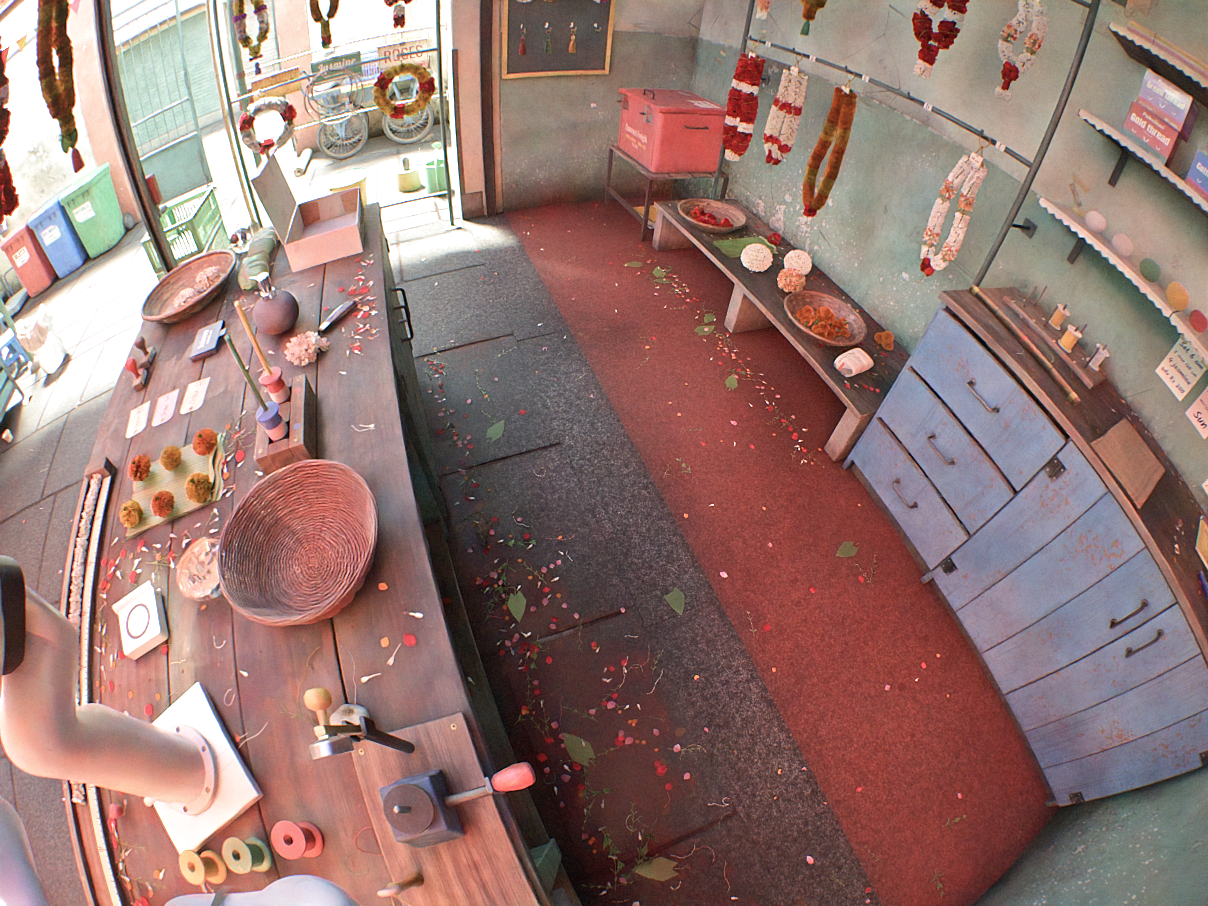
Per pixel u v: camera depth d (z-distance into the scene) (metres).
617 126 2.527
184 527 0.614
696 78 2.365
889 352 1.805
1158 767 0.642
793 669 1.319
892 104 1.402
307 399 0.735
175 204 1.829
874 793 1.105
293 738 0.478
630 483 1.639
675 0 1.935
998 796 1.073
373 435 0.764
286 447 0.657
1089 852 0.678
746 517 1.608
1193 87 0.351
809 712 1.245
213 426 0.739
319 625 0.572
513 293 2.204
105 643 0.465
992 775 1.117
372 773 0.460
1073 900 0.555
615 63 2.183
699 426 1.820
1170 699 0.645
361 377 0.839
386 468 0.729
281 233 0.964
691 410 1.864
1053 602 1.013
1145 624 0.737
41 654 0.202
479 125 2.213
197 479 0.626
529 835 0.900
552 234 2.579
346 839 0.419
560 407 1.805
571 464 1.661
